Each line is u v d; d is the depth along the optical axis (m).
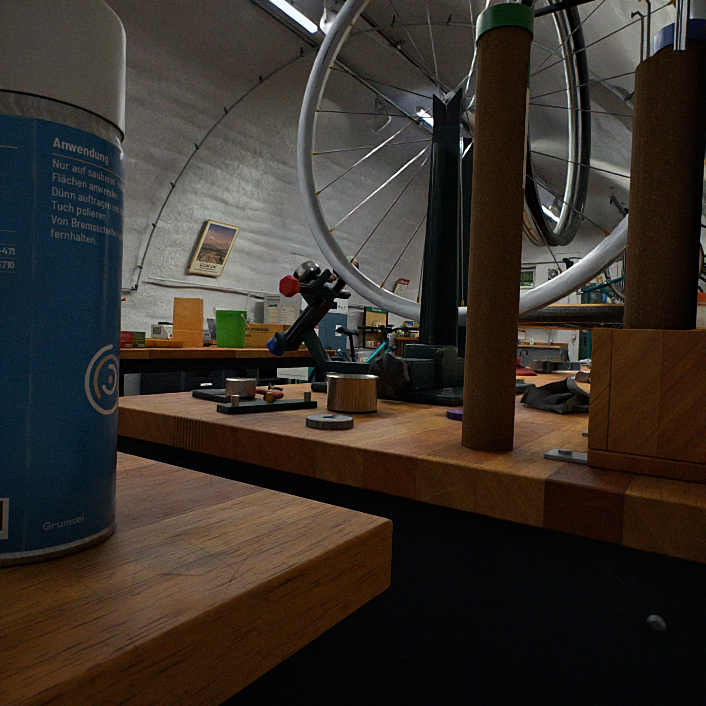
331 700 0.431
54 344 0.180
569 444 0.433
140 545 0.198
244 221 5.828
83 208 0.185
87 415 0.190
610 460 0.346
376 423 0.503
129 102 4.105
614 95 3.595
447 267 0.780
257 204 5.770
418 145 5.927
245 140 4.975
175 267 5.520
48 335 0.179
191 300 2.664
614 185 6.374
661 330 0.331
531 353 9.704
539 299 0.753
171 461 0.540
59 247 0.180
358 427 0.477
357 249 7.584
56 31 0.178
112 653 0.131
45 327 0.178
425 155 6.186
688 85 0.339
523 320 1.362
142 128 4.346
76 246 0.184
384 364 0.673
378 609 0.407
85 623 0.144
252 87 4.345
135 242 5.044
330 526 0.225
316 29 3.564
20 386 0.176
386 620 0.403
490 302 0.392
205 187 5.196
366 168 6.149
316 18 3.743
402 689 0.395
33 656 0.129
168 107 4.296
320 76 0.973
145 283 5.316
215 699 0.156
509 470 0.337
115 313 0.203
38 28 0.175
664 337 0.330
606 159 5.317
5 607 0.151
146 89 4.073
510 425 0.398
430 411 0.604
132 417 0.542
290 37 3.954
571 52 1.526
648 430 0.335
